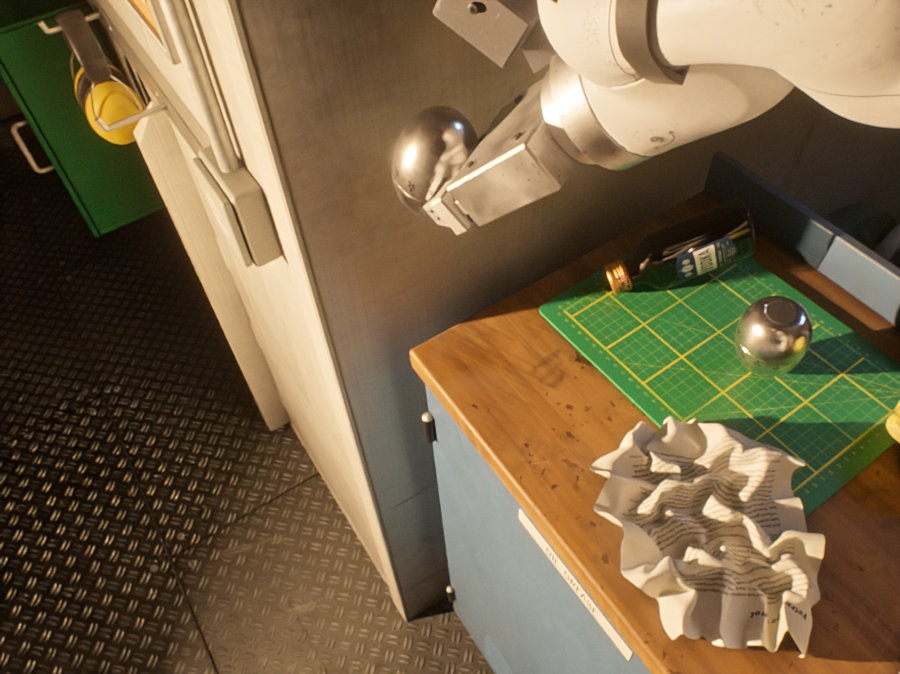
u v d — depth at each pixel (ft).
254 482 5.257
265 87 1.658
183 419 5.639
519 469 2.081
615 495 1.939
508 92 2.083
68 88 4.223
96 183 4.689
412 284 2.411
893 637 1.739
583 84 1.162
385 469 3.130
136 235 6.989
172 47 2.157
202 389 5.804
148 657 4.550
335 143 1.866
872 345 2.246
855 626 1.760
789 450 2.047
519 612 2.887
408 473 3.271
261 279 3.184
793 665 1.716
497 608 3.222
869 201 4.224
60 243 6.995
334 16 1.637
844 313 2.343
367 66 1.769
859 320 2.322
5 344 6.244
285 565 4.857
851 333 2.280
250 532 5.020
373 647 4.493
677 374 2.231
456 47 1.879
